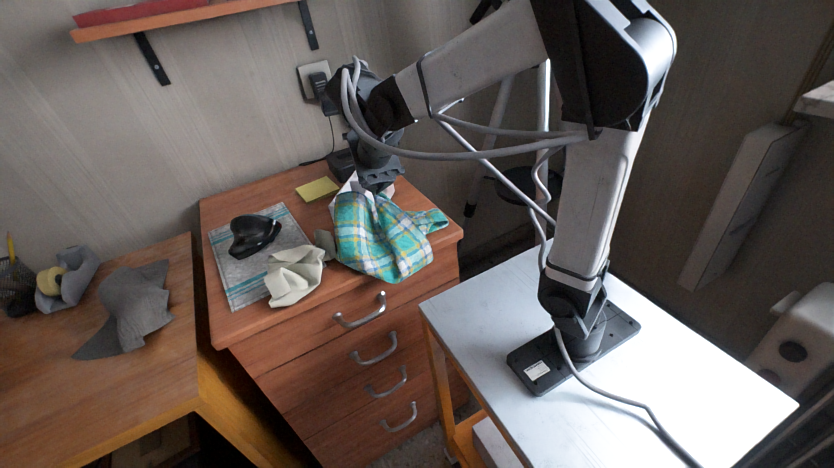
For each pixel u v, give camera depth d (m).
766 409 0.434
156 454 0.784
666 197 1.153
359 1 0.942
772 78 0.818
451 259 0.793
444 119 0.390
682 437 0.423
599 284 0.455
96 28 0.603
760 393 0.449
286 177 1.023
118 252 0.976
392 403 0.986
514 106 1.369
